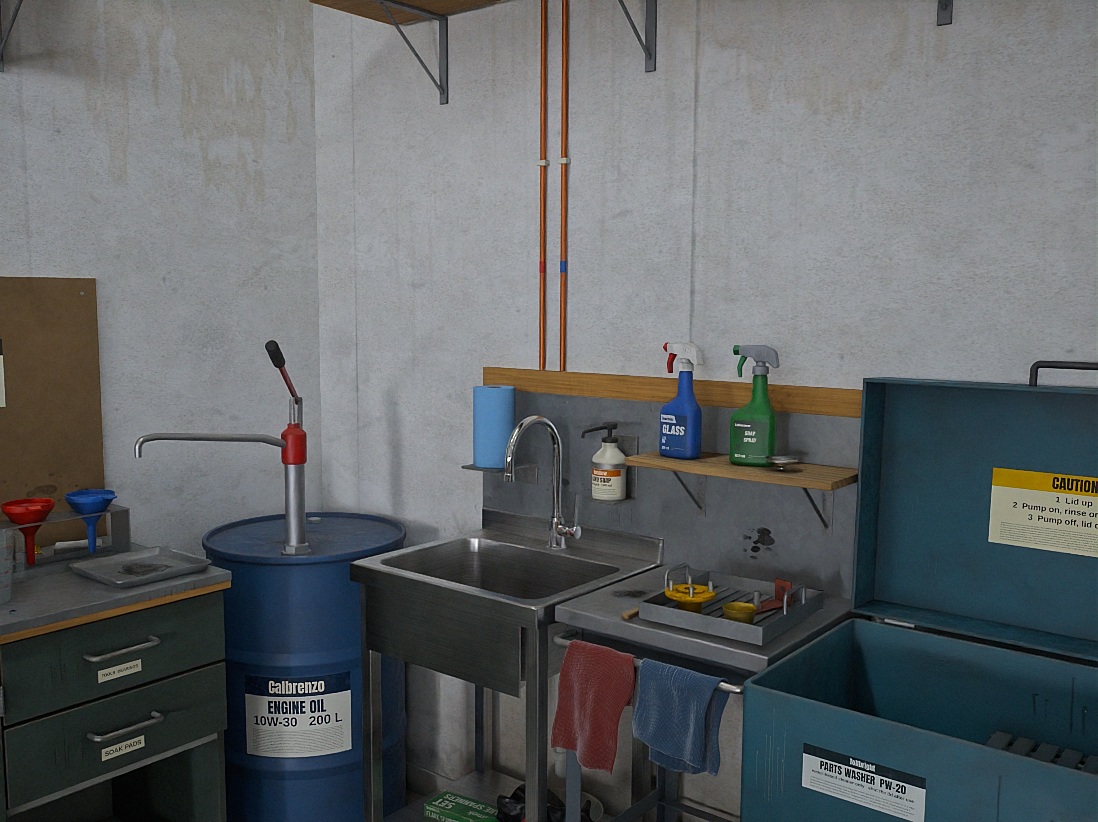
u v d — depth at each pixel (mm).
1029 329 2000
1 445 2579
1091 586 1946
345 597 2740
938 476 2116
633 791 2602
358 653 2773
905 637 2047
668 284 2506
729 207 2385
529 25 2707
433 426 3059
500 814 2596
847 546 2250
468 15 2837
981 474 2062
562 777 2786
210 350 3045
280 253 3214
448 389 3007
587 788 2802
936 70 2069
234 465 3140
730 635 1953
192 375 3005
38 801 2164
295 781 2749
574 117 2640
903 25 2102
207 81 2972
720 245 2408
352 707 2783
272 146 3161
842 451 2239
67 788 2212
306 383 3330
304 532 2728
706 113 2402
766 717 1730
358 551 2741
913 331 2142
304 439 2696
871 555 2184
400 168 3055
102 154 2746
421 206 3013
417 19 2910
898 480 2168
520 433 2536
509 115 2775
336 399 3329
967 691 1979
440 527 3076
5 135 2550
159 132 2868
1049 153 1952
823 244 2249
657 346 2541
